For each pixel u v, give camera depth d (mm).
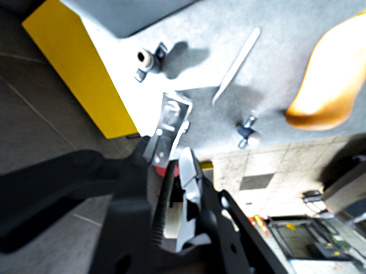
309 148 1149
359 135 986
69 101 397
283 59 111
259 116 155
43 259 256
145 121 179
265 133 173
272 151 1227
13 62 262
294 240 2238
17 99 263
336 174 1390
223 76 128
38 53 317
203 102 151
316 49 93
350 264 1736
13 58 263
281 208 2241
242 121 163
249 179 1624
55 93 353
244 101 144
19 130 259
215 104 151
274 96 136
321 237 2148
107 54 123
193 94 146
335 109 93
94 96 394
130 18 86
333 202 1117
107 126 480
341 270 1683
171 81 138
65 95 385
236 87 134
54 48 302
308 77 104
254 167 1431
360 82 80
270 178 1569
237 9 91
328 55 84
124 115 436
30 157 272
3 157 228
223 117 163
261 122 161
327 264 1816
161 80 138
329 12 85
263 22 95
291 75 119
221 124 170
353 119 142
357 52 72
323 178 1469
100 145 511
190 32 105
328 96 93
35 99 299
